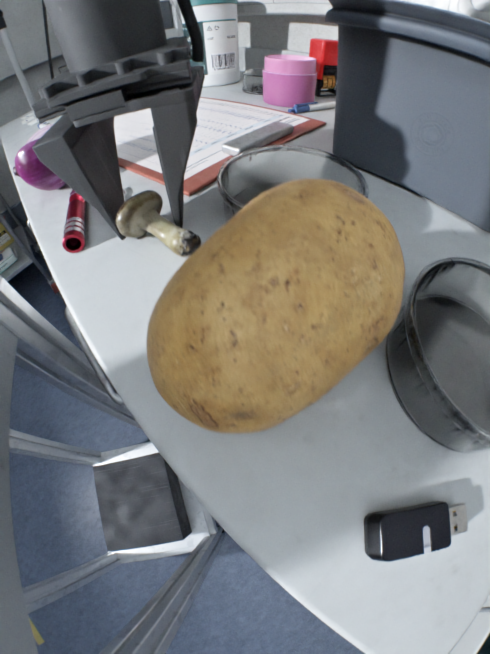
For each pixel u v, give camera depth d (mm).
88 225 185
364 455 99
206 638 547
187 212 185
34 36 698
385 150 184
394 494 89
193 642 537
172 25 420
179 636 547
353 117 180
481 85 101
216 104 324
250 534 85
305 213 68
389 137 174
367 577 73
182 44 103
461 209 173
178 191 139
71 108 89
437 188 176
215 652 518
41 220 197
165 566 685
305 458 100
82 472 849
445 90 119
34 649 67
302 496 92
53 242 178
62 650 460
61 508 768
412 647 53
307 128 262
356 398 112
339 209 68
